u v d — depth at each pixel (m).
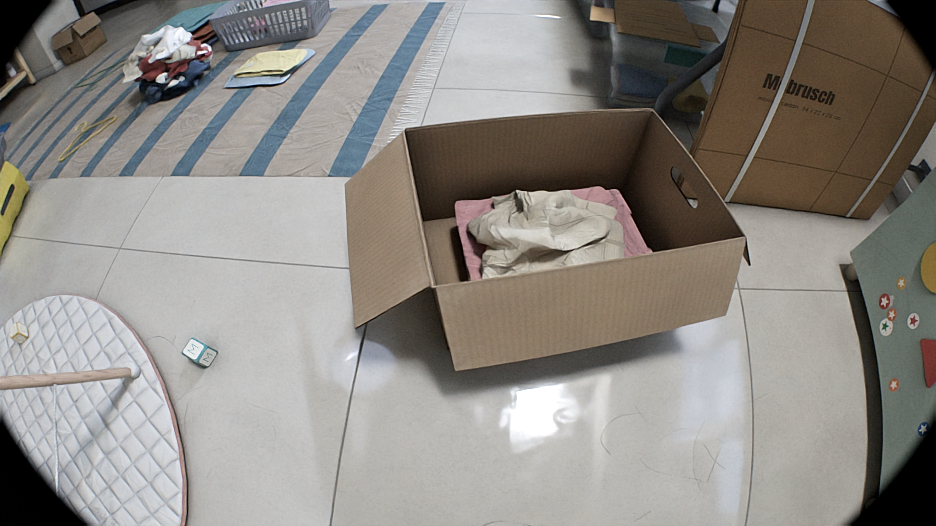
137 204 0.861
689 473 0.513
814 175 0.711
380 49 1.201
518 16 1.352
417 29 1.283
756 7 0.452
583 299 0.475
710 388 0.595
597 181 0.768
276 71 1.095
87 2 2.318
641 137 0.672
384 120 0.978
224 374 0.625
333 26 1.346
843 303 0.664
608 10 0.868
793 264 0.725
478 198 0.760
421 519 0.493
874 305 0.577
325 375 0.631
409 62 1.141
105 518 0.404
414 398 0.610
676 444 0.545
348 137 0.944
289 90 1.085
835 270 0.711
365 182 0.616
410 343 0.663
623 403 0.593
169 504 0.453
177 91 1.132
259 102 1.061
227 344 0.658
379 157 0.609
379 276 0.516
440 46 1.203
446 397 0.610
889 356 0.501
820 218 0.794
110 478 0.461
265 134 0.971
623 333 0.514
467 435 0.574
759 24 0.476
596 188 0.728
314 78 1.115
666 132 0.595
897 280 0.517
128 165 0.946
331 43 1.253
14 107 1.461
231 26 1.177
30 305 0.665
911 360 0.437
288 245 0.778
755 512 0.449
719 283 0.497
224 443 0.552
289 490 0.513
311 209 0.827
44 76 1.637
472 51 1.180
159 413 0.553
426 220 0.795
